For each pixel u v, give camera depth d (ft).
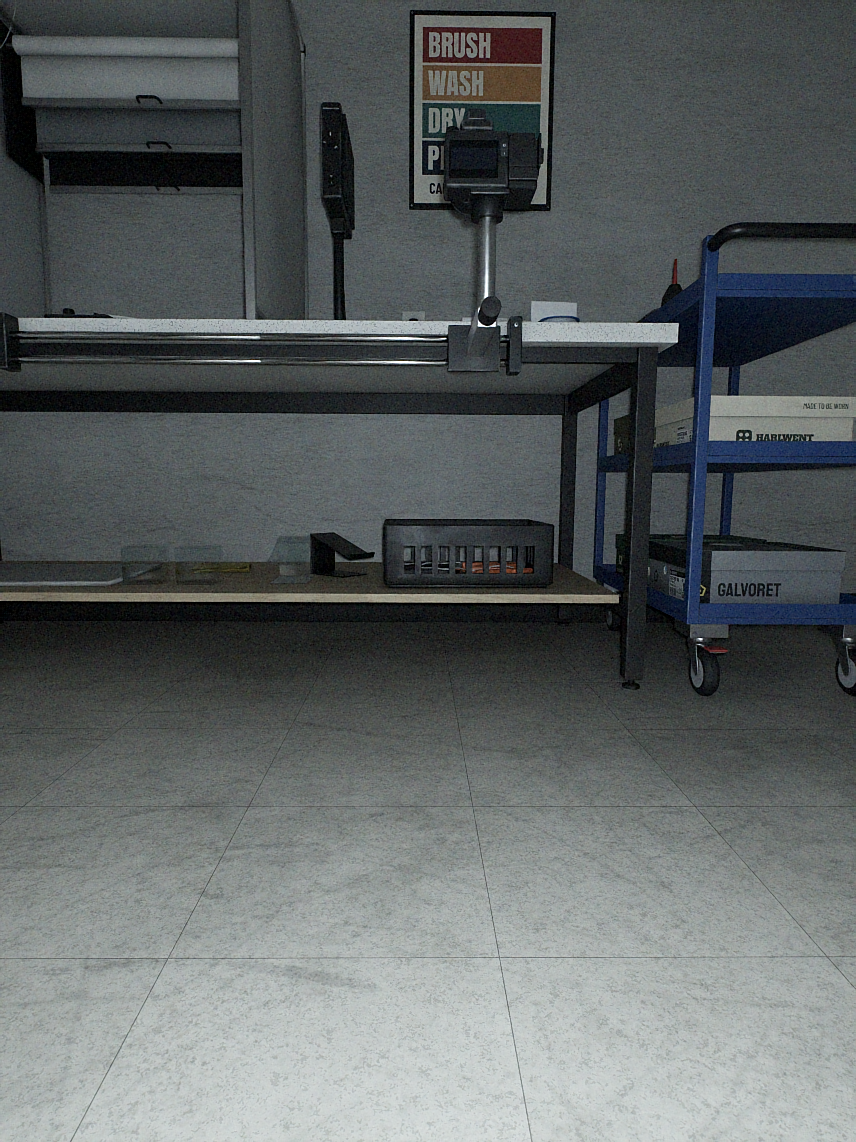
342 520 7.225
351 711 4.376
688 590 4.616
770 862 2.619
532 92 6.686
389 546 5.198
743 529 7.283
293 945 2.128
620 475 7.199
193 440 7.107
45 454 7.108
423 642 6.369
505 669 5.424
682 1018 1.841
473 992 1.933
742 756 3.667
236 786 3.263
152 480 7.152
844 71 6.741
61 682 4.994
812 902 2.365
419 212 6.858
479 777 3.380
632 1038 1.773
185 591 5.040
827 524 7.286
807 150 6.826
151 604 7.298
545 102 6.698
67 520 7.193
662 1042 1.761
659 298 6.984
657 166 6.829
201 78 6.151
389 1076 1.654
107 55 6.069
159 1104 1.576
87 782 3.299
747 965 2.049
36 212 6.607
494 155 3.357
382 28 6.648
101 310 6.939
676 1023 1.824
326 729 4.045
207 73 6.146
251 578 5.793
